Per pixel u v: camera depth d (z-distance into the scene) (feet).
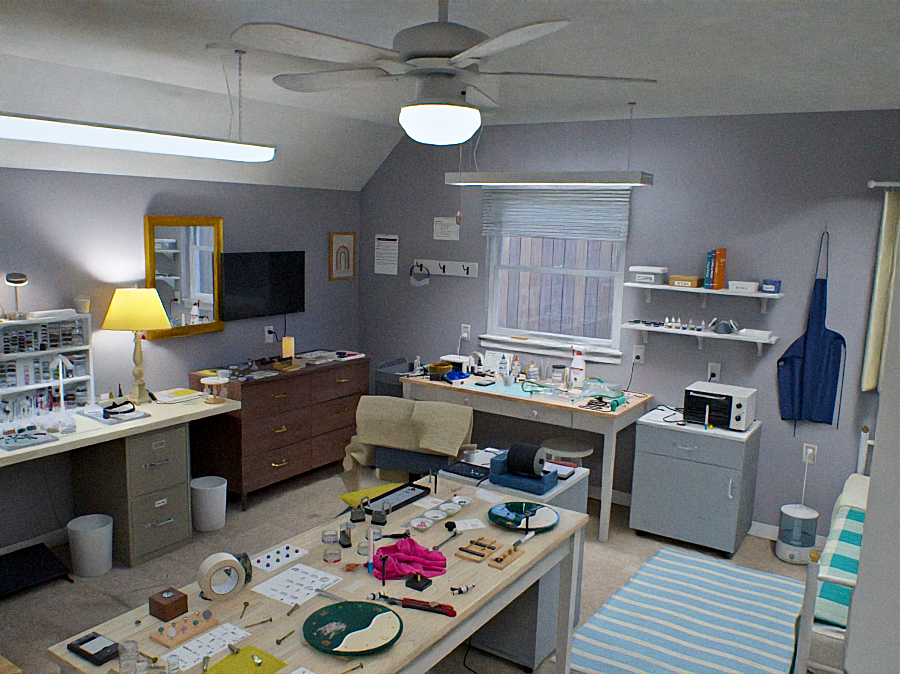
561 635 9.029
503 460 9.758
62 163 12.434
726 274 14.363
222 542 13.578
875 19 7.325
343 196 18.535
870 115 12.736
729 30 8.017
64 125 7.661
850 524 10.897
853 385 13.354
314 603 6.645
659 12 7.451
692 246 14.658
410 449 11.992
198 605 6.531
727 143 14.084
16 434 11.412
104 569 12.206
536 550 7.878
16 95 10.849
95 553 12.039
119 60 10.578
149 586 11.859
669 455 13.823
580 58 9.692
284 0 7.443
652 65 9.948
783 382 13.967
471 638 10.263
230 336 16.031
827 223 13.300
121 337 13.855
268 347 16.988
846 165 13.028
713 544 13.548
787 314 13.839
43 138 7.654
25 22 8.466
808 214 13.455
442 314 18.065
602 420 13.930
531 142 16.294
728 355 14.509
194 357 15.300
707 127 14.250
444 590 6.961
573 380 15.970
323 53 5.633
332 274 18.394
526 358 16.948
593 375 16.103
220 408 13.624
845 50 8.649
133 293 13.045
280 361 16.362
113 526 12.597
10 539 12.473
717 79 10.706
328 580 7.076
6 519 12.384
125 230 13.685
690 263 14.716
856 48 8.528
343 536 7.773
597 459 16.265
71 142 8.032
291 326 17.525
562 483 9.945
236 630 6.155
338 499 15.867
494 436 17.640
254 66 10.839
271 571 7.219
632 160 15.121
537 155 16.250
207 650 5.850
